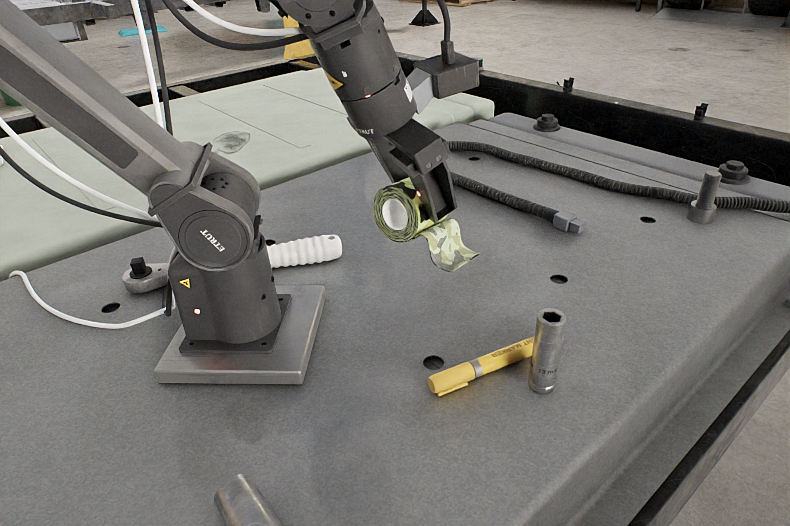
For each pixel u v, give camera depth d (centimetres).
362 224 74.8
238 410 47.4
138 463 43.2
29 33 38.5
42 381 51.4
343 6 37.8
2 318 59.9
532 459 42.1
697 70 350.9
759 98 297.0
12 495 41.2
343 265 66.3
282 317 54.6
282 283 63.5
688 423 54.3
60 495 41.0
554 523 43.4
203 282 48.5
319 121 114.8
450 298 59.9
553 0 638.7
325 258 65.9
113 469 42.8
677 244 67.4
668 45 414.9
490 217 75.0
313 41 40.2
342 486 40.8
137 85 381.5
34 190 90.5
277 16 626.7
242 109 124.1
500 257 66.4
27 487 41.7
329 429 45.3
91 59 465.0
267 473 42.0
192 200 42.3
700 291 59.2
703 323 54.7
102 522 39.1
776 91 306.2
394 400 47.7
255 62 427.3
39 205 85.6
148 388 50.1
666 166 88.7
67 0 652.1
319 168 98.0
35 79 38.1
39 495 41.1
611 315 56.3
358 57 40.6
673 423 54.4
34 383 51.2
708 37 432.6
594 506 47.2
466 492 40.0
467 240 70.1
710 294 58.7
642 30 467.5
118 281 65.2
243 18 625.0
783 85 315.2
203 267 45.5
